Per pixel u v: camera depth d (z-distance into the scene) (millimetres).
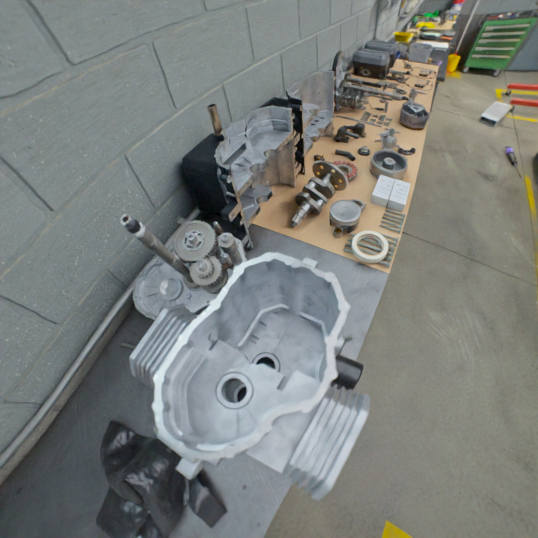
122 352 662
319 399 294
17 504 464
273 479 462
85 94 399
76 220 494
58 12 320
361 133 1065
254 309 521
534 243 1753
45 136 370
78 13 338
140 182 617
